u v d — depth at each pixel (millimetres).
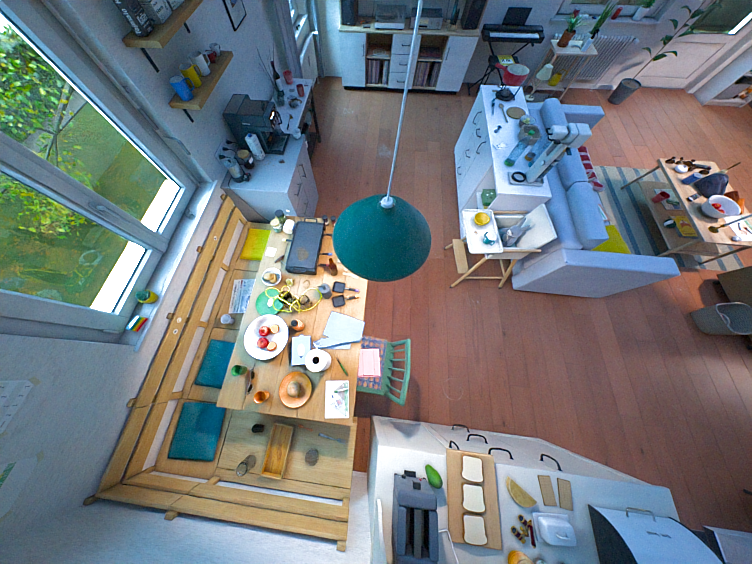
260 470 1485
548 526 993
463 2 3043
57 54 953
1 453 851
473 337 2233
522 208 2013
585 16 3041
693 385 2038
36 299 967
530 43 3347
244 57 2012
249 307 1618
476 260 2560
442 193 2944
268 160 1969
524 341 2210
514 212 1898
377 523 974
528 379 2080
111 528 1018
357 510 1361
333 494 1431
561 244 1802
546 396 2023
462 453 1130
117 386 1237
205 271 1740
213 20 1627
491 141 2108
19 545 888
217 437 1541
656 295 2366
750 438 1879
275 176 1903
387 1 3115
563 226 1838
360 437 1928
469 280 2467
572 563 988
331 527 1122
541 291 2288
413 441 1374
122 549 925
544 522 1007
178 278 1560
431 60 3348
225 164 1765
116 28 1066
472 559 998
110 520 1061
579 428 1926
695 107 3522
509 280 2459
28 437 918
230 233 1996
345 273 1704
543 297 2378
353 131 3442
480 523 1018
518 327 2263
